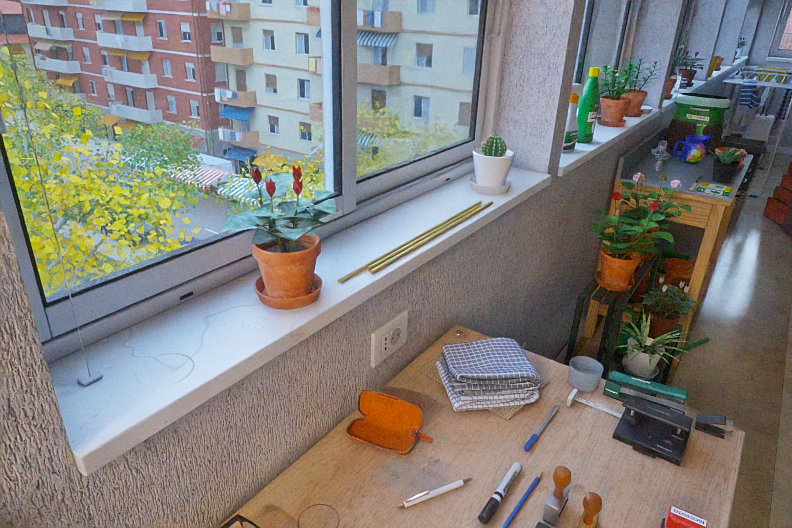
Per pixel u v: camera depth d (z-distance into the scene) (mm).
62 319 750
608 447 1009
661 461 983
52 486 601
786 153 6326
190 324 850
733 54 5027
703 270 2307
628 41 2748
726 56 5062
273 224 861
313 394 965
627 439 1017
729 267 3511
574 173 1902
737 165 2314
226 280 970
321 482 914
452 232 1222
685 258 3023
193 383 723
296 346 888
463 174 1614
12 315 519
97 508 657
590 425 1060
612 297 1824
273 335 831
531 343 2043
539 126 1633
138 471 693
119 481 673
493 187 1454
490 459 973
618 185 2387
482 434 1028
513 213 1526
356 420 1041
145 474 704
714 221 2222
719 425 1073
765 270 3490
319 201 1125
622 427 1037
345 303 943
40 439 575
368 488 906
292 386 909
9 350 526
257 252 866
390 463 954
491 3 1533
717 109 2713
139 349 787
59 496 612
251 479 886
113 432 639
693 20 3852
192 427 749
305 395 946
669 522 788
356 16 1063
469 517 862
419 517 859
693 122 2783
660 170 2504
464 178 1593
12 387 537
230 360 771
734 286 3273
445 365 1135
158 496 732
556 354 2428
